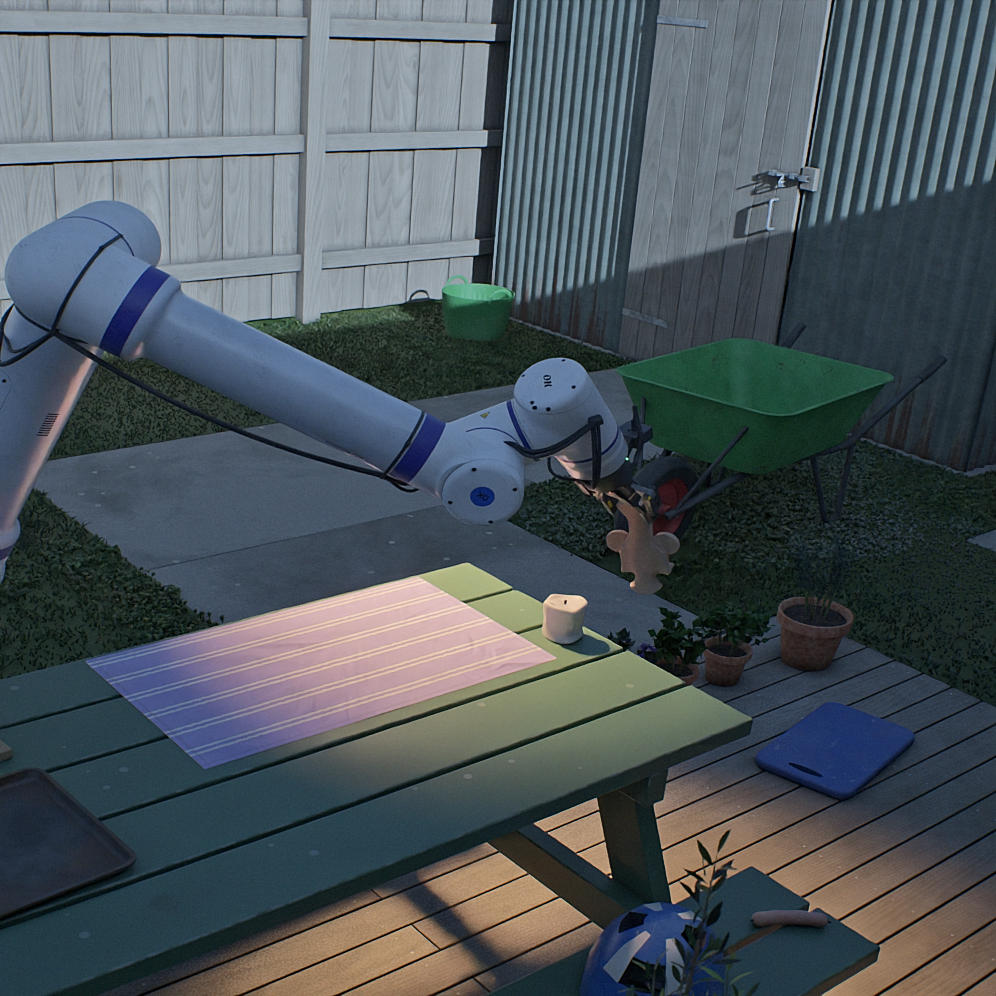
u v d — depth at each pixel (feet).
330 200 22.361
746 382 16.157
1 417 5.882
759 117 18.815
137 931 5.185
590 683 7.298
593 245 22.038
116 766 6.248
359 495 15.581
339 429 5.448
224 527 14.462
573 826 9.767
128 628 12.167
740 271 19.713
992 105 16.249
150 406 18.055
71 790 6.040
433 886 9.013
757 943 6.686
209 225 21.231
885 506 16.231
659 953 5.999
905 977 8.443
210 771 6.267
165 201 20.611
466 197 24.053
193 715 6.717
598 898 7.210
